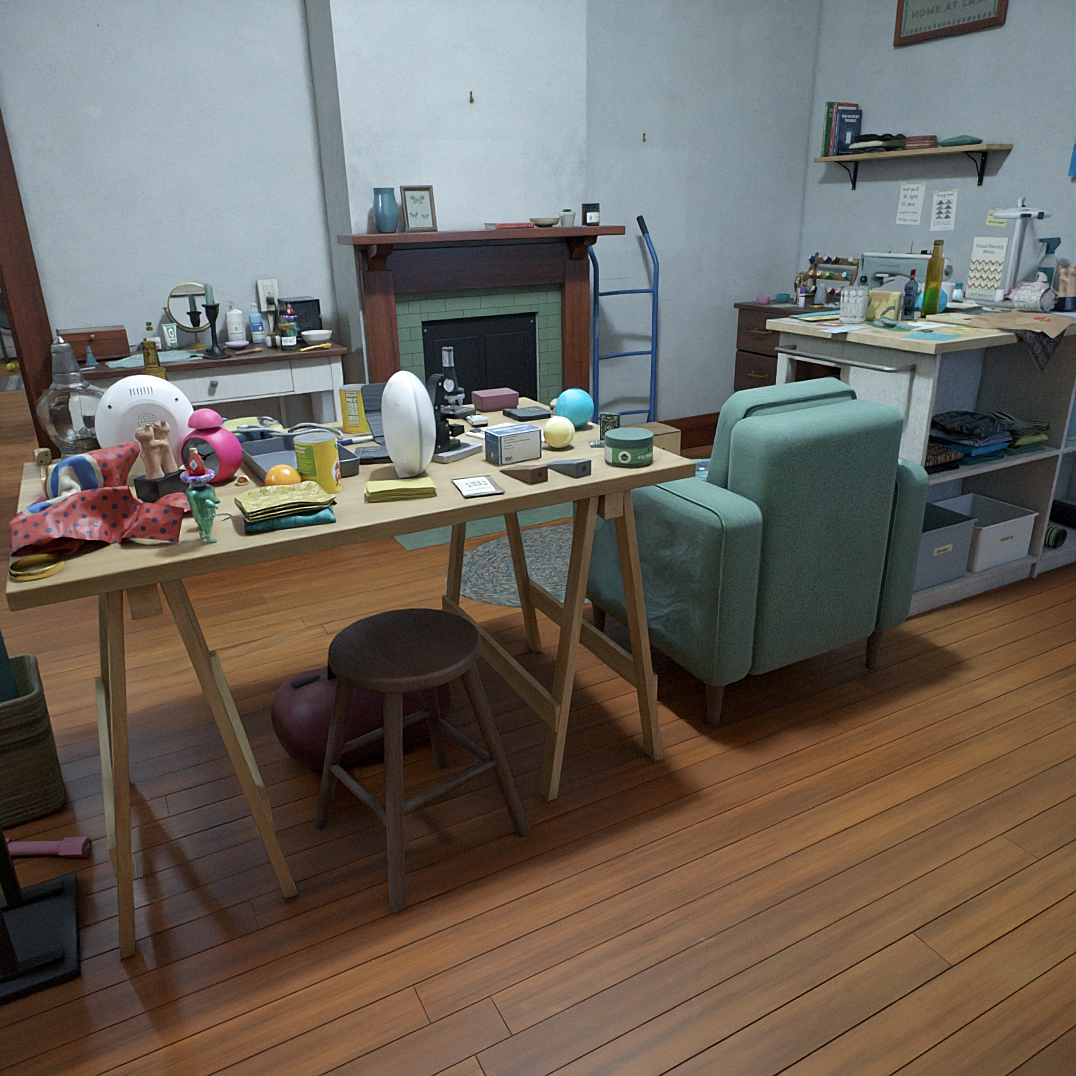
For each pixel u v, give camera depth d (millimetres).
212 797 1890
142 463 1601
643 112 3804
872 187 4003
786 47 4049
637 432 1681
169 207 3045
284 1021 1360
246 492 1434
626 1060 1285
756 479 1888
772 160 4215
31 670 1916
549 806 1835
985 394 2903
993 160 3467
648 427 3929
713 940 1491
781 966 1437
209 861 1702
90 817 1836
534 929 1523
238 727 1732
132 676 2398
